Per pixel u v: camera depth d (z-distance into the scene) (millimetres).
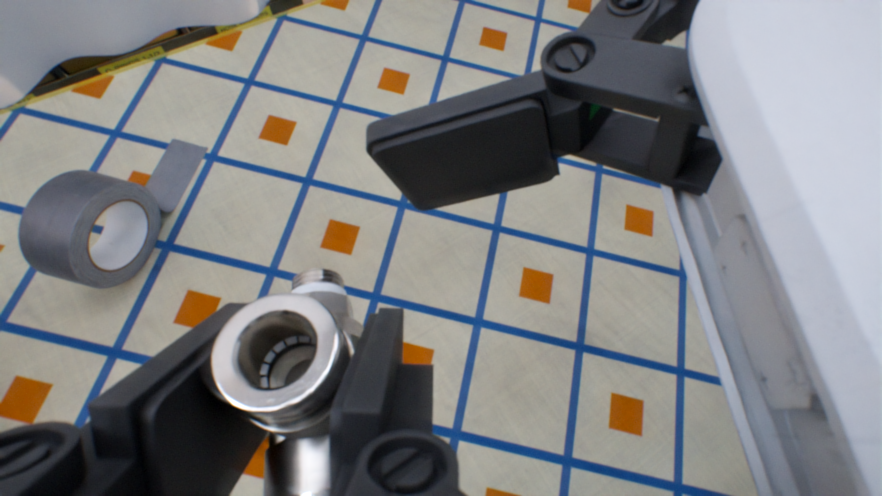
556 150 97
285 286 337
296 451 79
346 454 55
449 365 329
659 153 86
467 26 449
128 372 304
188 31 696
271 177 367
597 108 91
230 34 415
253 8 418
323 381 65
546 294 356
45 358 302
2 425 286
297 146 380
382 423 57
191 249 339
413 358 328
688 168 91
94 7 352
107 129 367
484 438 313
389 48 429
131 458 55
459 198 110
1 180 343
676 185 92
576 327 349
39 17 349
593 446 319
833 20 54
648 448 322
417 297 344
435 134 86
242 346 69
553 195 390
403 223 365
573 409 327
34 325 309
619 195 397
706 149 91
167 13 395
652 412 332
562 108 86
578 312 354
